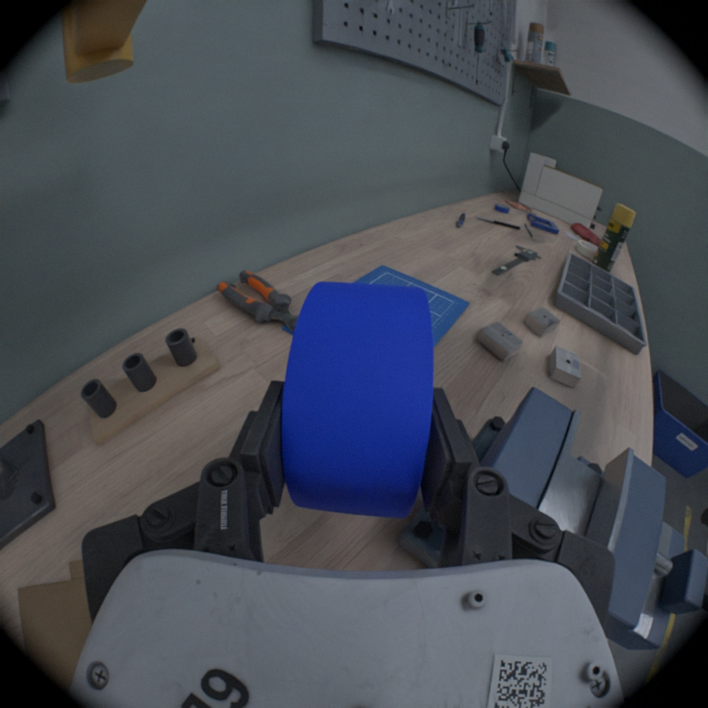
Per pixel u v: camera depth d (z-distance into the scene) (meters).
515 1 0.411
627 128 0.759
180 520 0.059
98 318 0.324
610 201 1.040
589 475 0.164
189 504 0.064
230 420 0.283
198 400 0.298
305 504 0.107
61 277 0.256
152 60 0.190
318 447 0.091
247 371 0.332
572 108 0.908
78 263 0.268
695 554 0.078
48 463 0.210
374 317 0.102
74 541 0.162
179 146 0.291
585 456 0.249
